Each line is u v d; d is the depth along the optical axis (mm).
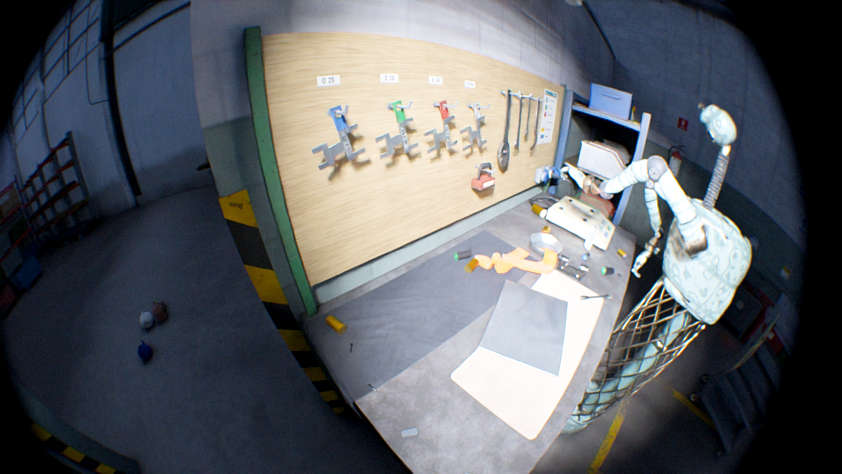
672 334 448
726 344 831
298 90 391
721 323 1055
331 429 1093
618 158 1187
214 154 369
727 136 184
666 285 486
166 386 1085
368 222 661
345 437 1059
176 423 892
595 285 732
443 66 549
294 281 619
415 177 687
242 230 474
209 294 1899
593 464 717
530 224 1088
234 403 1132
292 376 1354
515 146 865
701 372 813
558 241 915
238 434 970
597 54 1269
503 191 1044
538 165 1180
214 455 813
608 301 662
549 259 822
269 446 953
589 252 859
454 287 770
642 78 1533
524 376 500
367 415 450
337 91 438
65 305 1294
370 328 648
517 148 962
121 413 742
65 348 838
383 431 420
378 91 491
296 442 1002
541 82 859
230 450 872
